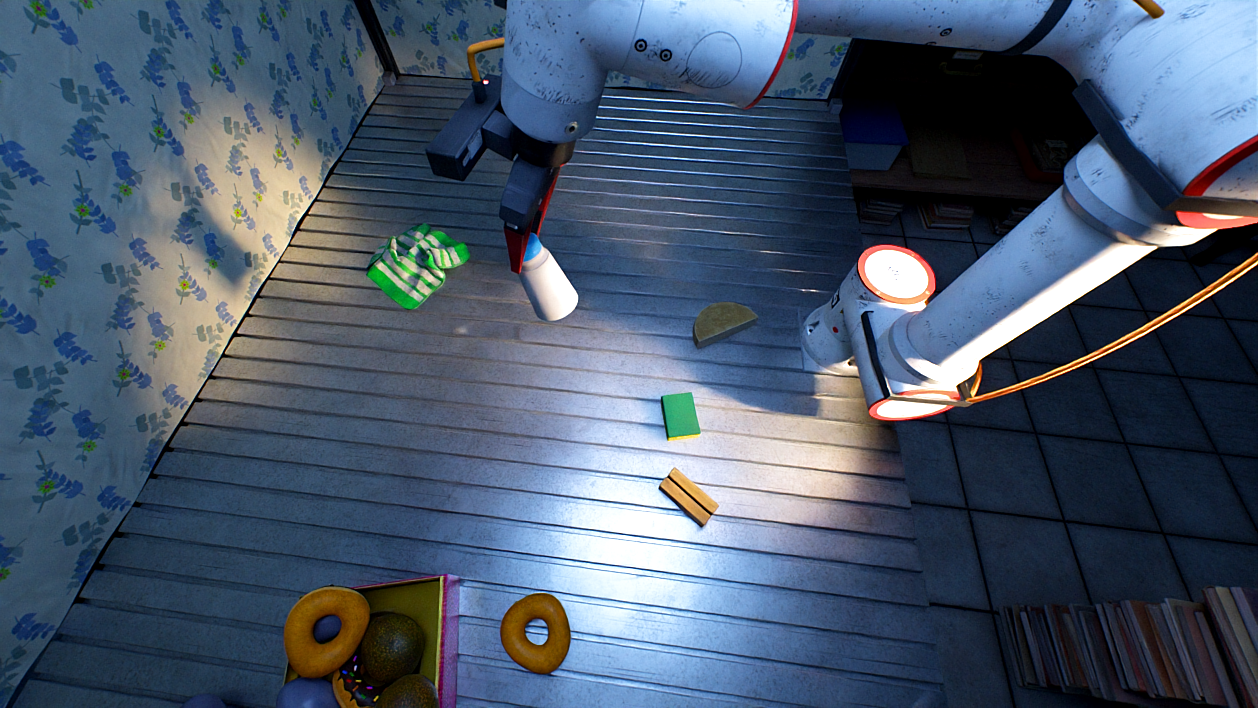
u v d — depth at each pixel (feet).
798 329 3.097
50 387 2.171
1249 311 5.834
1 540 2.054
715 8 0.961
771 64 1.029
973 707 3.943
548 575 2.368
